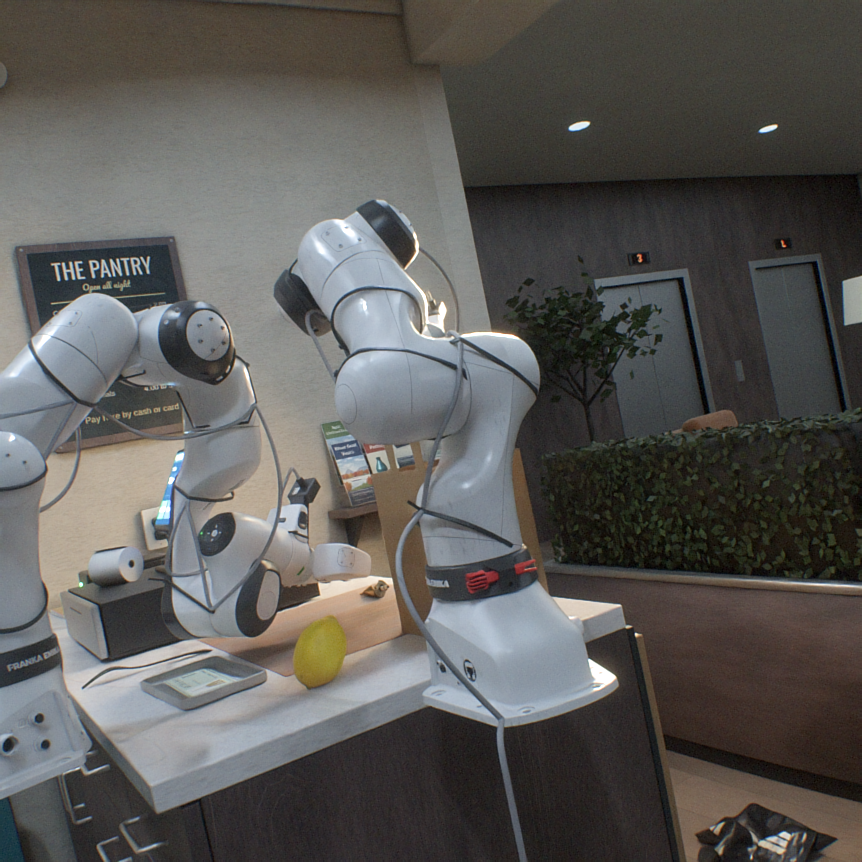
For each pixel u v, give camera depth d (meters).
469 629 0.884
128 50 2.625
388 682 1.039
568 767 1.114
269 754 0.917
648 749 1.185
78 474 2.441
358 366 0.883
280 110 2.865
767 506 2.360
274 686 1.128
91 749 1.445
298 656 1.073
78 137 2.527
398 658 1.138
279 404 2.762
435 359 0.903
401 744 0.998
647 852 1.167
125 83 2.612
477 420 0.940
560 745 1.111
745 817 2.205
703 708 2.611
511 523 0.933
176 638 1.557
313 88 2.934
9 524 0.933
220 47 2.779
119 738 1.034
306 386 2.815
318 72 2.950
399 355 0.894
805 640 2.256
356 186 2.982
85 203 2.521
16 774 0.922
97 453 2.472
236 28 2.813
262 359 2.748
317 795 0.942
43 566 2.373
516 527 0.942
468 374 0.921
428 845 1.003
